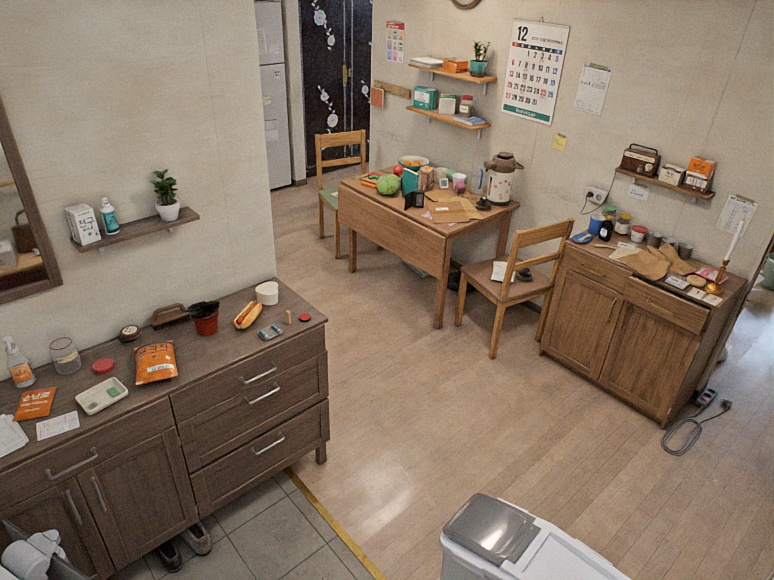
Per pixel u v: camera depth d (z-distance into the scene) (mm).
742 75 2332
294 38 4729
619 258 2701
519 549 1670
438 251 3111
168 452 1835
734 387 3093
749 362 3291
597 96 2854
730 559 2201
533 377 3115
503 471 2545
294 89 4946
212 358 1878
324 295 3771
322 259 4198
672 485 2503
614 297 2737
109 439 1652
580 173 3085
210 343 1947
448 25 3441
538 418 2842
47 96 1509
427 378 3081
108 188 1726
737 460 2640
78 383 1750
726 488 2498
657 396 2738
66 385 1741
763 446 2722
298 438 2301
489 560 1667
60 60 1493
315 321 2081
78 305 1822
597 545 2237
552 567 1639
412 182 3346
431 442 2682
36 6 1408
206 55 1755
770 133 2325
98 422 1613
